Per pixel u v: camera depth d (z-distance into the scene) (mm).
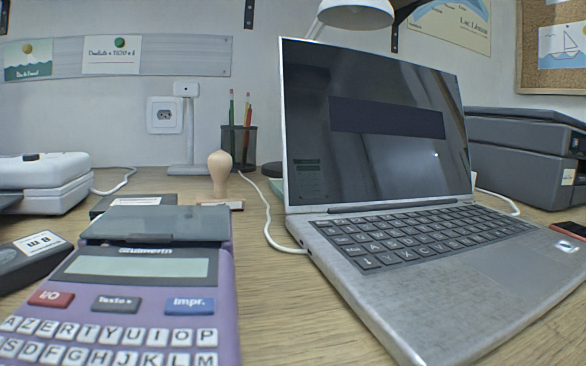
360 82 345
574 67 573
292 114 311
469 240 241
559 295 146
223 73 607
